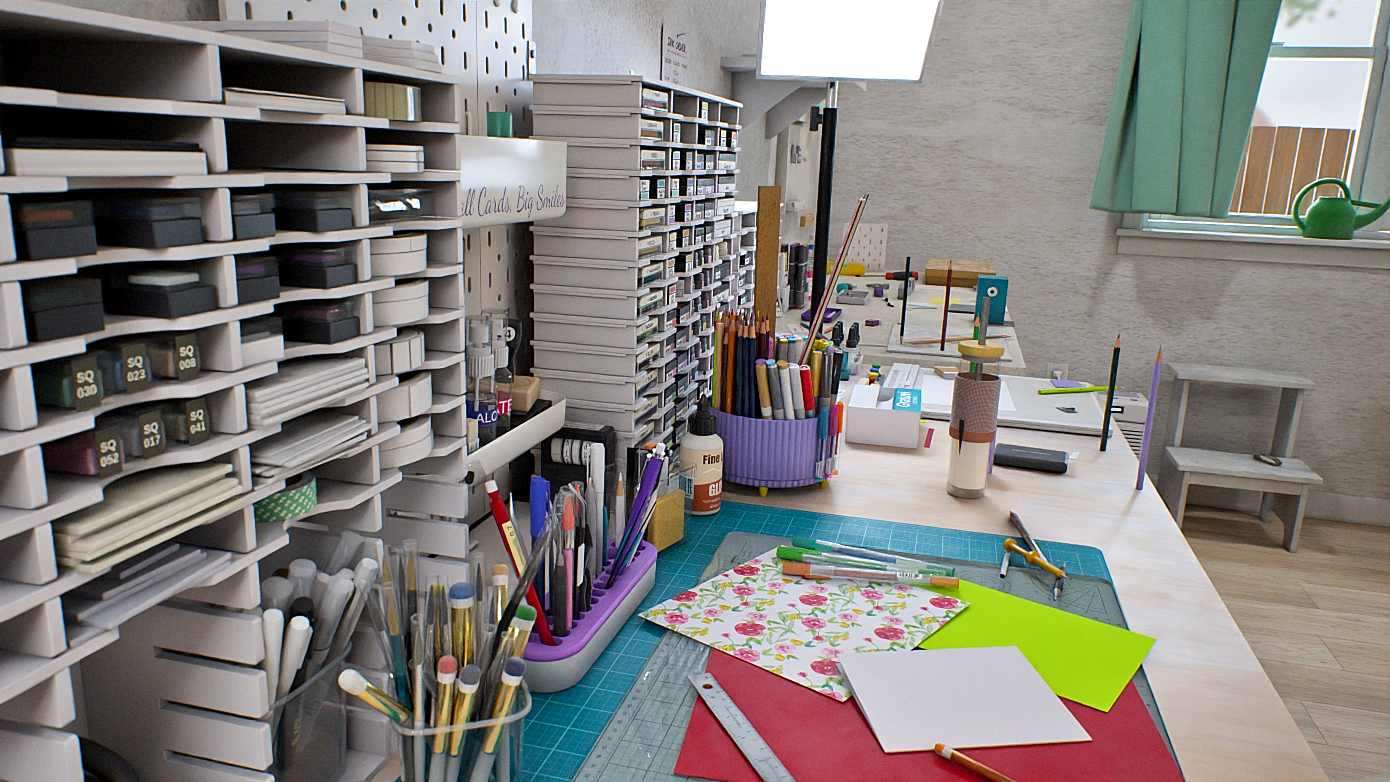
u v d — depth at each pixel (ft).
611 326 3.177
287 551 1.896
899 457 4.118
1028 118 10.750
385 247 1.815
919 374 5.640
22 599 1.124
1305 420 10.710
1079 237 10.886
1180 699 2.300
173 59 1.334
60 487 1.212
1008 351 6.307
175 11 1.903
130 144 1.222
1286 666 7.556
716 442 3.294
